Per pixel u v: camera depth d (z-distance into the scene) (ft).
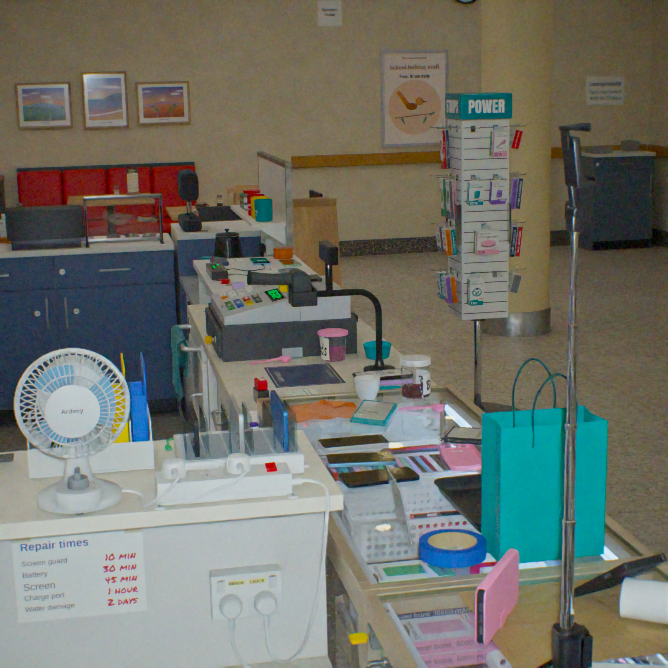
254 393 10.322
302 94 37.781
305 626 7.011
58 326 20.602
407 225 39.258
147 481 6.568
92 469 6.692
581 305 30.201
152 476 6.648
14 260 20.245
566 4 38.831
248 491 6.246
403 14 37.894
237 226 21.452
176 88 36.932
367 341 12.602
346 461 8.337
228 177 37.847
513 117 25.958
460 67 38.573
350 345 12.051
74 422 5.925
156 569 6.770
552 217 40.156
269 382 11.026
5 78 35.997
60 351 5.981
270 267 16.870
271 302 11.935
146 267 20.692
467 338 26.802
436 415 10.435
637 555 6.771
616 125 39.956
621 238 39.081
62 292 20.502
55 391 5.882
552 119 39.494
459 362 24.636
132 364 20.974
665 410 20.894
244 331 11.816
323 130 38.129
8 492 6.439
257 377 10.311
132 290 20.723
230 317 11.802
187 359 13.720
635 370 23.673
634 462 18.202
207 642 6.914
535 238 26.555
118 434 6.119
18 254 20.191
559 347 25.751
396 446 9.866
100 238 21.567
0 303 20.339
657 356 24.765
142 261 20.659
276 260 17.484
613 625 5.861
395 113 38.422
